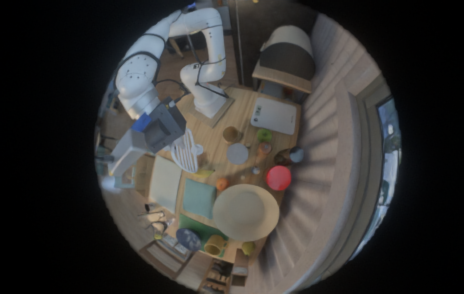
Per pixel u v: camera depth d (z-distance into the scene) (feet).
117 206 3.573
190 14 0.356
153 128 0.521
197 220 1.531
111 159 0.201
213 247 1.303
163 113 0.539
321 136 1.181
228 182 1.544
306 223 0.879
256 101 1.834
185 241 1.314
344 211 0.479
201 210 1.552
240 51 2.780
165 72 5.436
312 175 1.148
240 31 1.976
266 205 1.500
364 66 0.345
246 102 1.899
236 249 1.410
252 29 1.855
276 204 1.322
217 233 1.466
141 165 2.017
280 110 1.793
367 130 0.500
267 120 1.762
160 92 5.038
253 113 1.791
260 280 0.832
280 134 1.775
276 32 1.326
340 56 0.672
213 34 0.598
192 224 1.495
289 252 0.781
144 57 0.241
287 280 0.443
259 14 1.318
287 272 0.578
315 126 1.393
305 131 1.754
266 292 0.466
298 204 1.162
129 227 3.296
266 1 0.846
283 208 1.608
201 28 0.528
